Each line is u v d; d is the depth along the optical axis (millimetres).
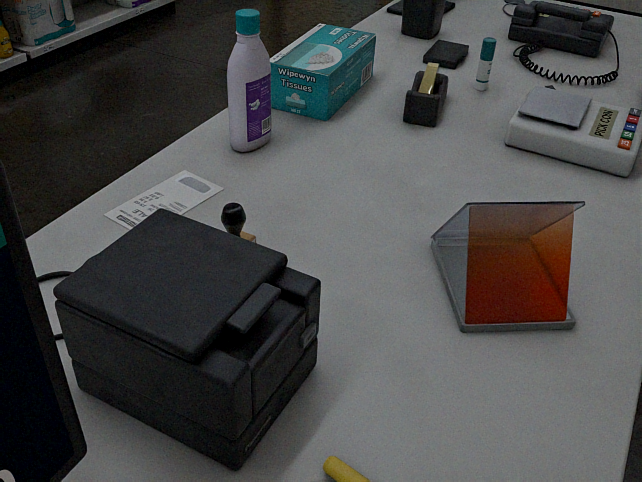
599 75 1332
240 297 558
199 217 877
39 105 3136
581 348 711
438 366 683
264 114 1003
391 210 909
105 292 555
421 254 833
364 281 786
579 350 709
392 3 1651
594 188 979
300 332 599
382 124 1115
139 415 602
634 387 670
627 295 785
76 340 583
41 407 409
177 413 569
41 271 776
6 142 2841
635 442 1719
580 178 1000
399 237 860
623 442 615
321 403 638
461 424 625
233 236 625
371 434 612
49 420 420
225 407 520
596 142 1001
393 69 1309
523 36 1453
